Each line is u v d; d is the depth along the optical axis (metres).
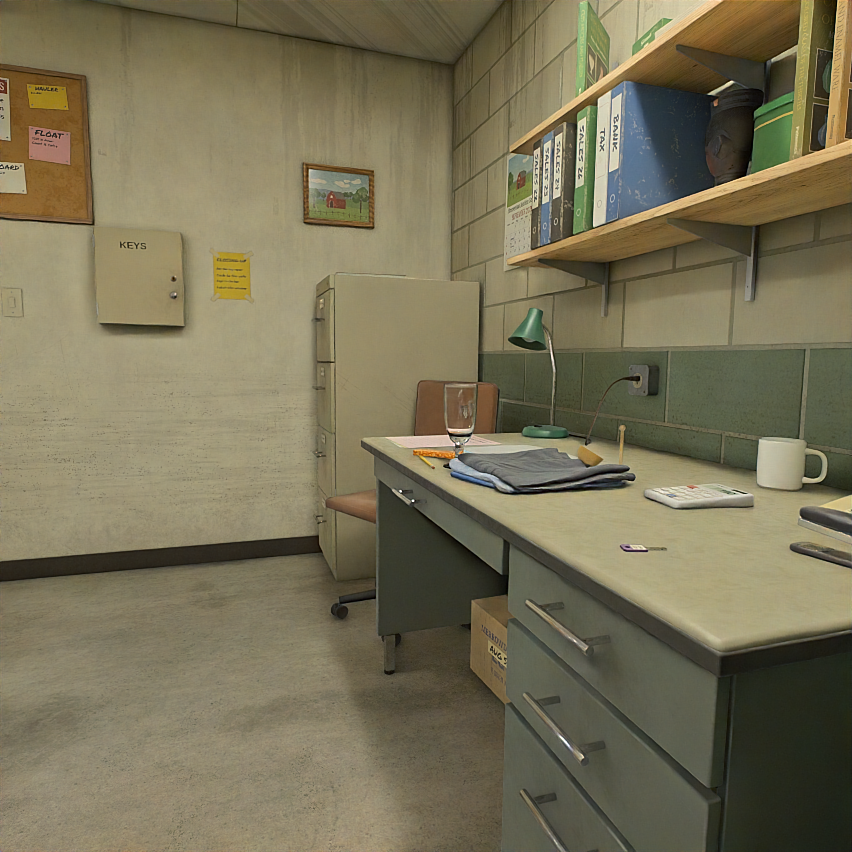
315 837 1.245
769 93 1.302
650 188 1.376
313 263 2.905
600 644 0.687
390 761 1.482
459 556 1.921
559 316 2.135
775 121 1.059
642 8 1.679
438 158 3.042
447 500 1.124
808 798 0.596
